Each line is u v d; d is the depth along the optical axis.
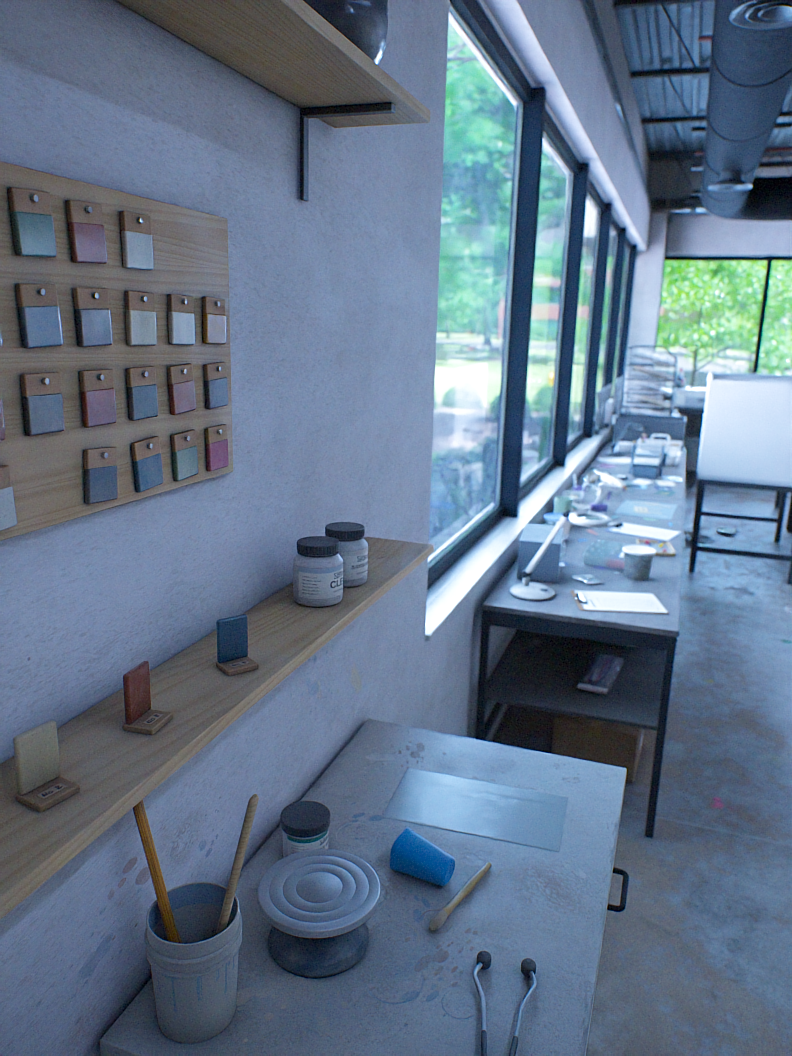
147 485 1.007
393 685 2.138
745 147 5.251
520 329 3.690
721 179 6.075
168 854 1.188
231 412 1.192
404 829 1.520
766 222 10.122
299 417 1.442
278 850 1.449
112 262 0.915
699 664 4.494
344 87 1.192
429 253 2.037
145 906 1.145
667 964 2.347
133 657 1.057
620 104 6.009
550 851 1.468
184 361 1.067
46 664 0.907
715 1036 2.111
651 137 9.177
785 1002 2.225
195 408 1.089
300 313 1.402
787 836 2.966
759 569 6.366
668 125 8.742
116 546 1.000
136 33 0.936
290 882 1.224
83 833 0.745
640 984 2.272
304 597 1.343
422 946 1.234
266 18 0.931
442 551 3.074
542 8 2.979
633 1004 2.204
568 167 4.792
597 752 3.307
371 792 1.638
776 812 3.114
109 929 1.071
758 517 7.218
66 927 0.988
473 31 2.662
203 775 1.258
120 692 1.021
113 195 0.905
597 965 1.208
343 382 1.611
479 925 1.281
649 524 4.251
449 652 2.683
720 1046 2.081
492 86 33.711
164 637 1.119
